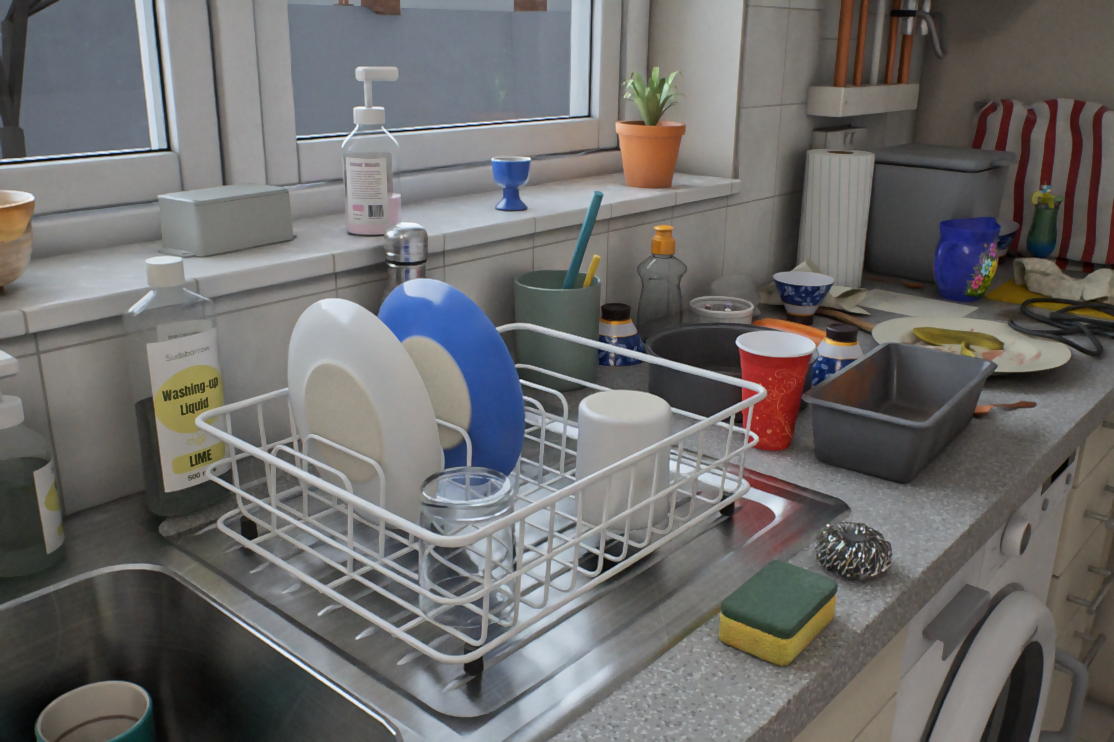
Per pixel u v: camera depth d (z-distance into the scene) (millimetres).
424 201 1306
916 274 1744
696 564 806
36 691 748
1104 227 1763
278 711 694
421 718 609
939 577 829
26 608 733
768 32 1541
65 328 822
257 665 703
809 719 671
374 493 769
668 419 798
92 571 769
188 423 841
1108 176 1751
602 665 664
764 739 618
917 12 1738
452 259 1139
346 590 760
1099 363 1314
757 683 651
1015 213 1892
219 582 756
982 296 1650
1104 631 2032
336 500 841
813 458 1002
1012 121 1851
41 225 958
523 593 757
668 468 816
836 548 775
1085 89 1825
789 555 809
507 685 652
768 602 690
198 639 758
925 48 1999
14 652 731
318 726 661
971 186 1648
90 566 775
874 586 769
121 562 782
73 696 748
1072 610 1572
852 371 1061
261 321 964
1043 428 1089
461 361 794
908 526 865
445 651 687
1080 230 1805
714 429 1073
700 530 856
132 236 1029
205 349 841
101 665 784
